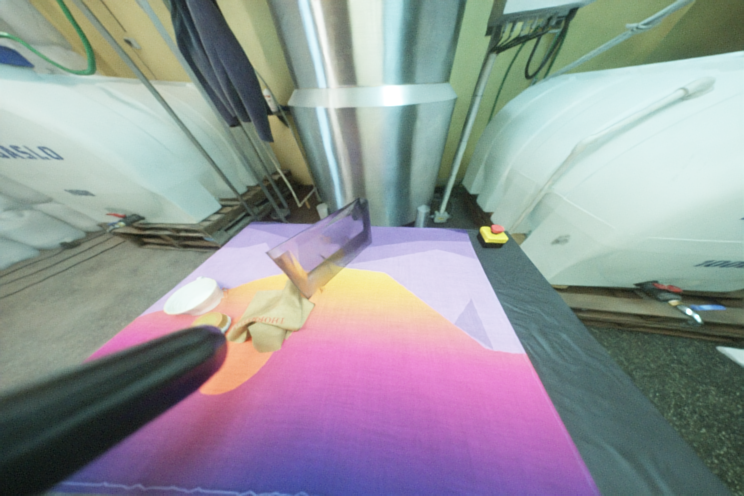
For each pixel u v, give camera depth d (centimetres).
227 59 105.5
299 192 268.0
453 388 32.7
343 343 38.9
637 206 65.2
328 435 29.0
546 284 49.1
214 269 56.8
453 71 175.2
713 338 102.9
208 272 55.9
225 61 105.7
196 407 32.5
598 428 29.4
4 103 91.2
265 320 37.2
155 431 30.7
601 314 100.7
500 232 56.3
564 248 88.0
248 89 114.9
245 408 31.9
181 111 147.5
